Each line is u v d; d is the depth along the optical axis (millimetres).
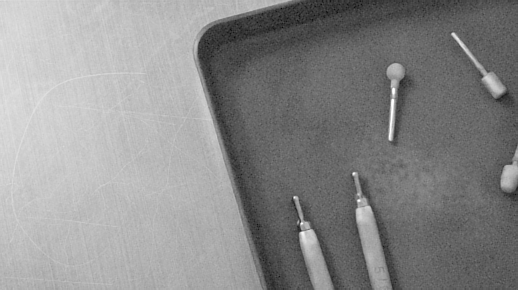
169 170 559
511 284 537
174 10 586
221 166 559
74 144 563
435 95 568
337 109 566
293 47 576
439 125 563
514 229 546
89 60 577
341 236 545
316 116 564
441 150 559
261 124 563
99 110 569
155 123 566
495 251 543
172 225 550
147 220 550
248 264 544
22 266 543
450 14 582
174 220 550
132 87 573
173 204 553
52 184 556
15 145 563
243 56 575
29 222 550
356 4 575
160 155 561
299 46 577
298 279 538
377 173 555
